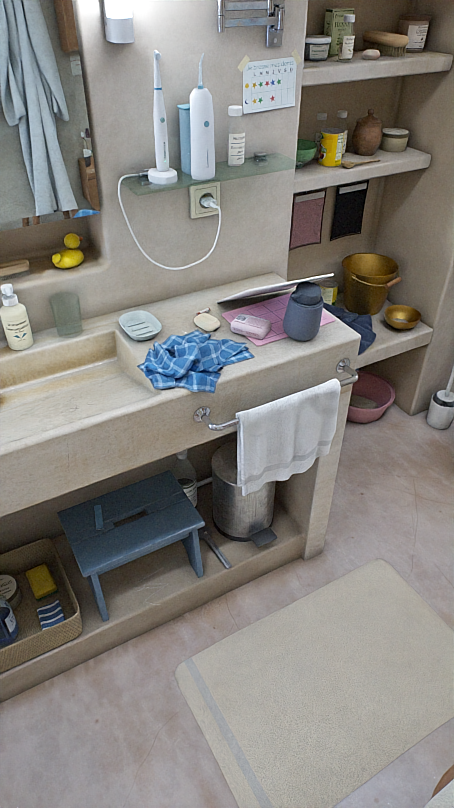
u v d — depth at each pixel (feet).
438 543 6.536
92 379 4.585
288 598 5.980
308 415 4.468
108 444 3.955
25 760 4.787
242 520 5.852
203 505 6.448
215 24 4.018
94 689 5.244
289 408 4.308
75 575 5.729
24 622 5.306
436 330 7.397
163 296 5.067
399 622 5.747
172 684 5.282
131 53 3.860
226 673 5.342
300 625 5.721
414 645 5.553
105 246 4.564
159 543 5.193
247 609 5.879
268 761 4.767
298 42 4.381
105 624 5.319
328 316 4.848
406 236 7.297
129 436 4.009
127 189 4.369
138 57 3.895
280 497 6.387
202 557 5.903
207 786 4.644
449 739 4.926
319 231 7.253
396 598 5.953
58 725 5.001
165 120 3.969
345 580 6.128
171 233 4.759
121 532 5.248
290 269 7.435
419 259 7.222
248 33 4.162
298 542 6.170
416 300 7.483
